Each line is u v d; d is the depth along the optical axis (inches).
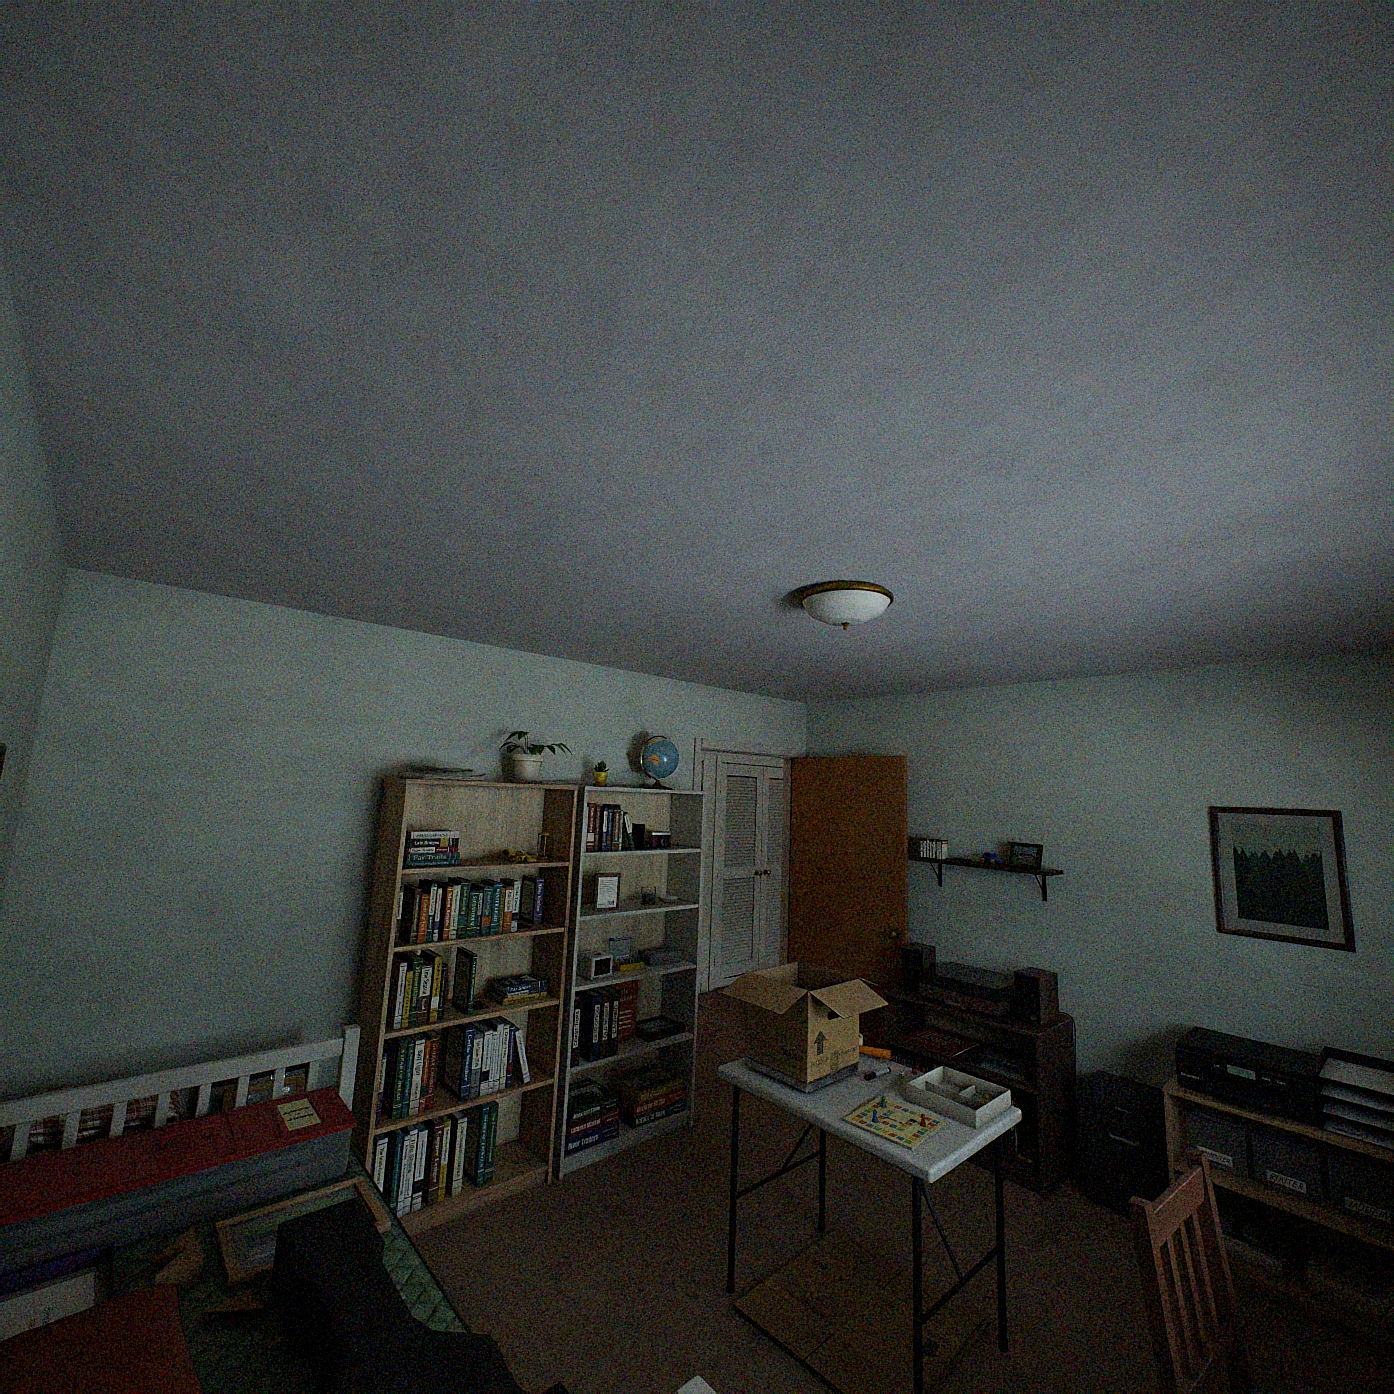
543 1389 75.99
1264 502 57.76
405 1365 47.19
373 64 25.21
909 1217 109.98
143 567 88.71
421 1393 45.08
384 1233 69.36
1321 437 47.53
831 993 91.91
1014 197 29.69
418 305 37.88
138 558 85.02
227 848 98.90
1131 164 27.96
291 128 27.83
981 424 47.57
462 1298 88.95
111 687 91.74
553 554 77.61
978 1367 81.26
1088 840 133.86
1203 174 28.28
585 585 89.00
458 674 124.80
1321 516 60.02
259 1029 99.60
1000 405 45.21
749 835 252.45
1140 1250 54.51
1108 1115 115.51
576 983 124.49
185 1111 93.11
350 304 38.02
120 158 29.50
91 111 27.44
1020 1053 137.12
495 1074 112.01
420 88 26.02
